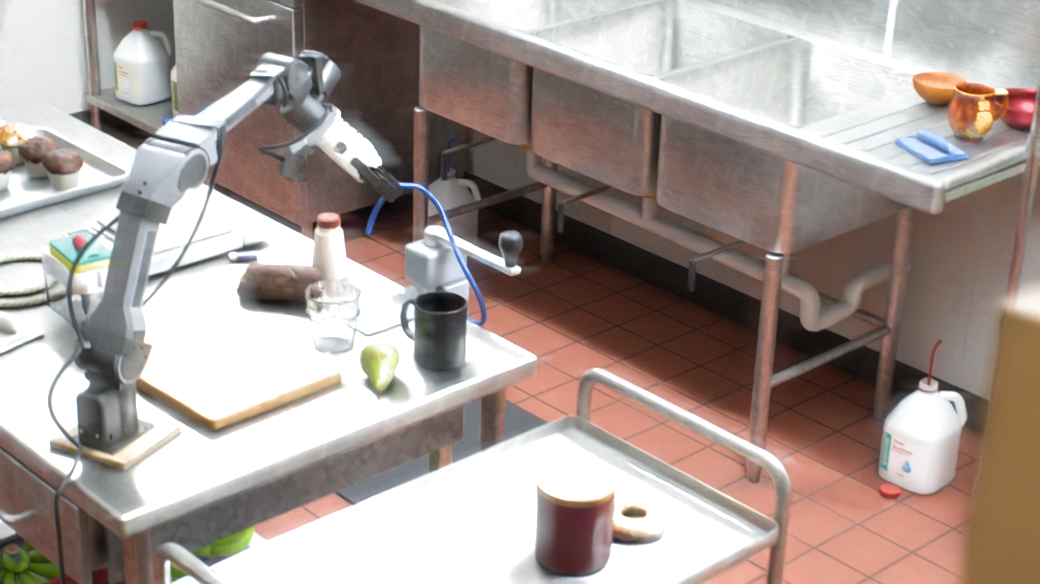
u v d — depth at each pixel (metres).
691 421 2.772
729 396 4.831
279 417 2.791
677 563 2.636
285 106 2.880
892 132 4.055
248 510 2.831
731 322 5.224
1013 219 4.459
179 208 3.378
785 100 4.684
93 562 2.696
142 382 2.841
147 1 6.350
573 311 5.256
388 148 5.615
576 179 5.025
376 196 5.647
